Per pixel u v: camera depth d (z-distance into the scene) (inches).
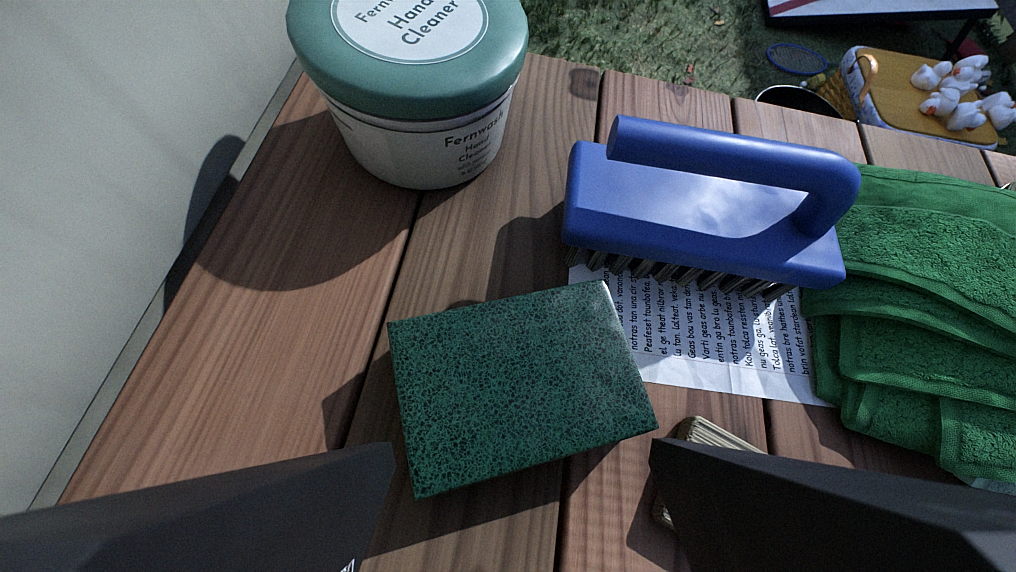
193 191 7.94
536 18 67.09
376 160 8.10
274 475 2.80
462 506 6.52
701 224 7.43
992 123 52.52
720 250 7.25
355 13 6.93
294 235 8.17
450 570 6.15
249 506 2.34
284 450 6.57
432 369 6.11
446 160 8.00
